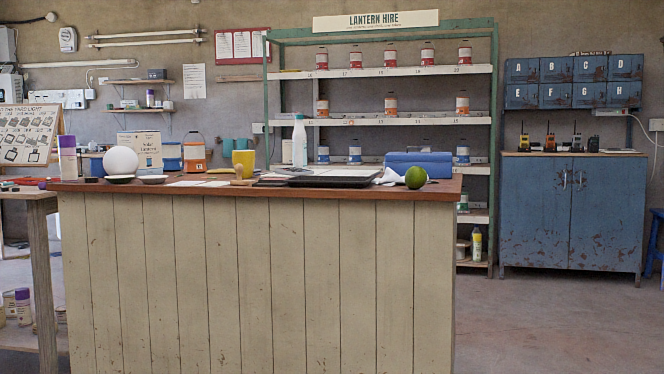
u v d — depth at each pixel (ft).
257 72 14.553
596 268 11.727
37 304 6.838
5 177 8.543
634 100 11.545
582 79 11.750
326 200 5.664
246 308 6.062
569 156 12.811
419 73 12.193
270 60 14.372
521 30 12.761
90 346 6.677
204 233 6.081
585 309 10.346
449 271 5.429
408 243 5.499
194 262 6.157
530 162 11.798
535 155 11.751
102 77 15.781
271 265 5.918
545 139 12.928
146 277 6.351
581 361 8.150
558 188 11.719
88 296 6.591
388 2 13.452
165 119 15.434
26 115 8.499
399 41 13.501
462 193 12.672
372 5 13.558
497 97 13.080
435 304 5.508
